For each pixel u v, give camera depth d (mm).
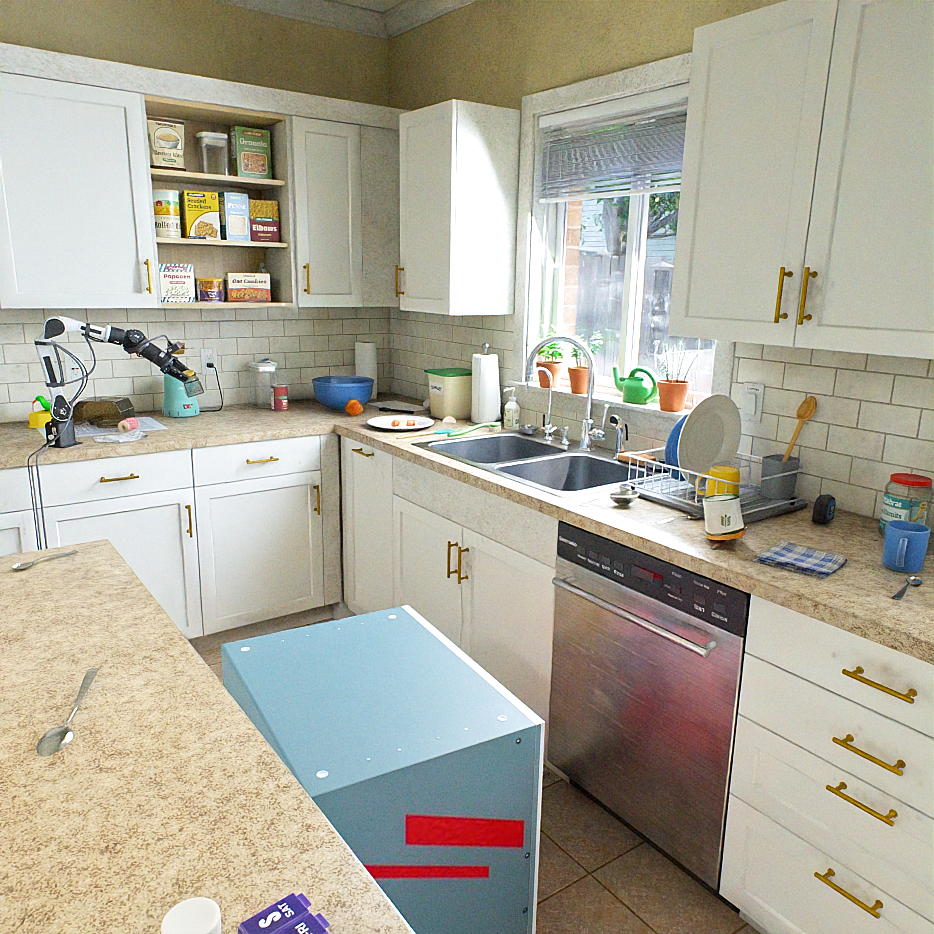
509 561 2370
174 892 800
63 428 2671
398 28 3584
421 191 3062
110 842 867
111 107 2814
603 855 2132
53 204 2772
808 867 1661
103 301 2918
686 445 2179
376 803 1369
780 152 1834
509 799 1526
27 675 1212
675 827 1943
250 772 987
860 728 1516
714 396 2187
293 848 860
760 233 1899
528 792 1548
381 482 2990
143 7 3089
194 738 1056
